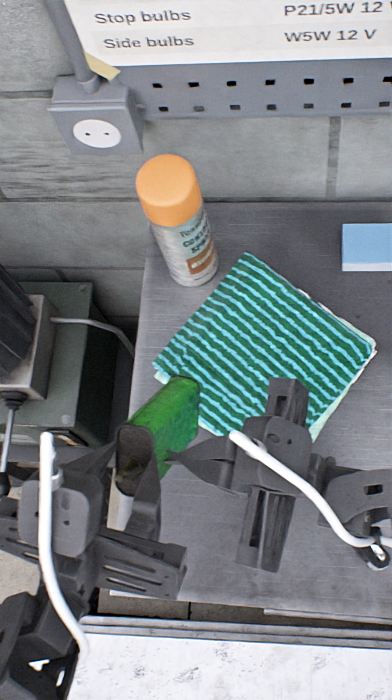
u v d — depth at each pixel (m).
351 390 0.873
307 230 0.949
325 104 0.748
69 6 0.643
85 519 0.458
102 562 0.540
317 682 0.871
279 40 0.663
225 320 0.873
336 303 0.911
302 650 0.884
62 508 0.460
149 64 0.707
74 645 0.517
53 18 0.652
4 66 0.757
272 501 0.561
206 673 0.890
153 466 0.604
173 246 0.836
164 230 0.802
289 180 0.923
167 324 0.933
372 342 0.856
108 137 0.780
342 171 0.895
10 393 1.120
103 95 0.742
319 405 0.822
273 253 0.945
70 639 0.503
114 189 0.977
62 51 0.729
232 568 0.825
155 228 0.810
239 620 1.650
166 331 0.930
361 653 0.874
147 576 0.534
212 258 0.909
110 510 1.771
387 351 0.882
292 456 0.499
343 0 0.613
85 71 0.717
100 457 0.608
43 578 0.509
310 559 0.817
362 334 0.862
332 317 0.851
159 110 0.780
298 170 0.900
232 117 0.780
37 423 1.159
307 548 0.822
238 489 0.581
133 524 0.550
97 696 0.899
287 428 0.499
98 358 1.306
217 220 0.971
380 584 0.799
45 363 1.158
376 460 0.842
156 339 0.928
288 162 0.885
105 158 0.907
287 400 0.581
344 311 0.906
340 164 0.881
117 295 1.336
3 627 0.493
